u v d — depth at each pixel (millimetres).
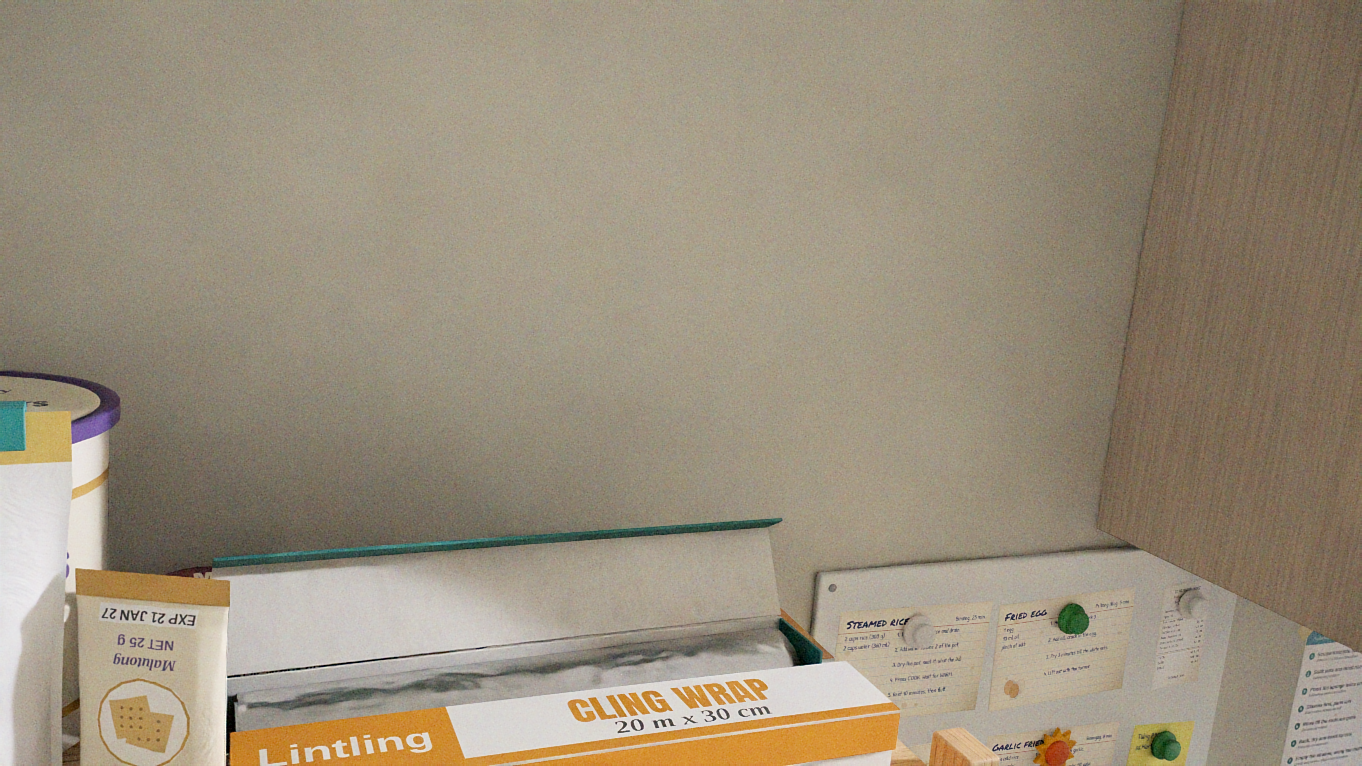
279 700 544
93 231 649
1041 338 935
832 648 909
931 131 850
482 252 738
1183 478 915
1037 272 918
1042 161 895
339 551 575
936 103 846
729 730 541
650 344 799
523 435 777
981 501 949
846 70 811
